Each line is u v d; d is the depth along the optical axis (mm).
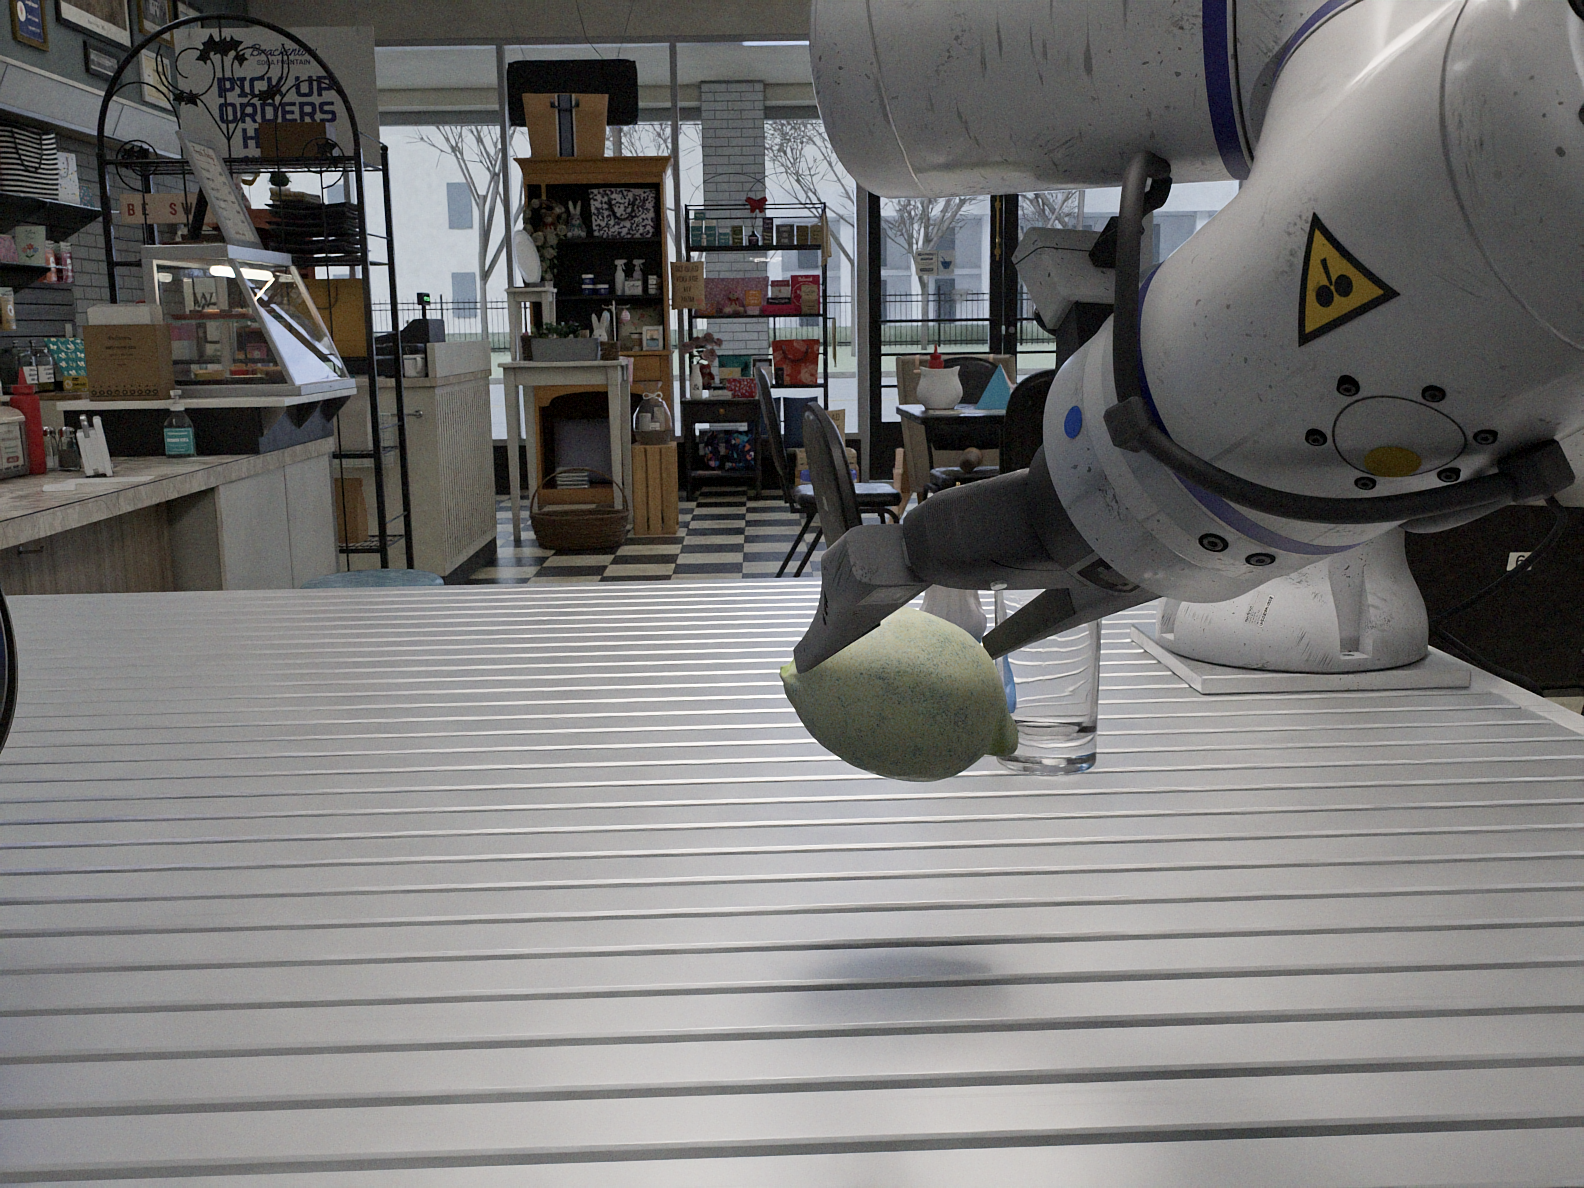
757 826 815
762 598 1492
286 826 821
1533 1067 536
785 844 779
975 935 660
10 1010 606
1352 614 1085
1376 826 791
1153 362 409
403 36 9641
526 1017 588
